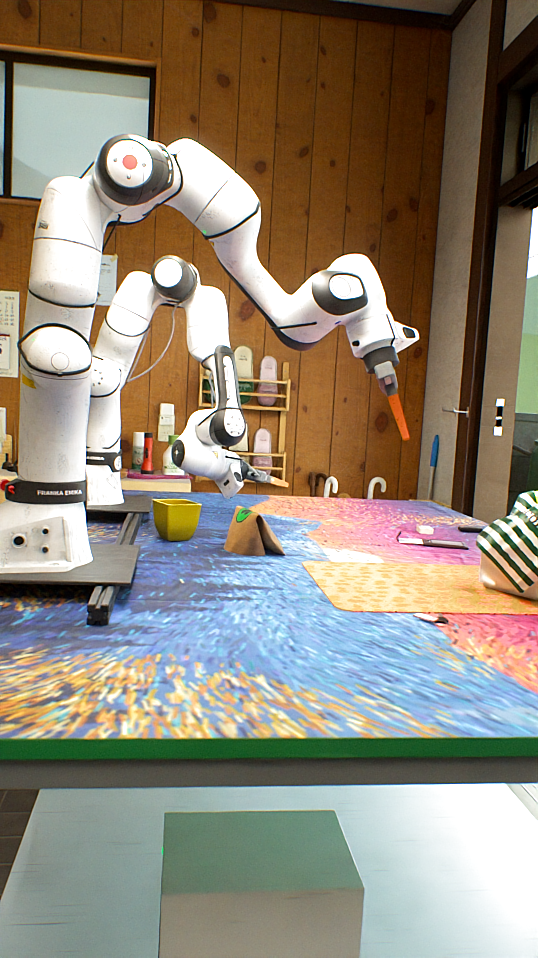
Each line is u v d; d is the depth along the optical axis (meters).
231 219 1.188
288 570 1.402
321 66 3.052
